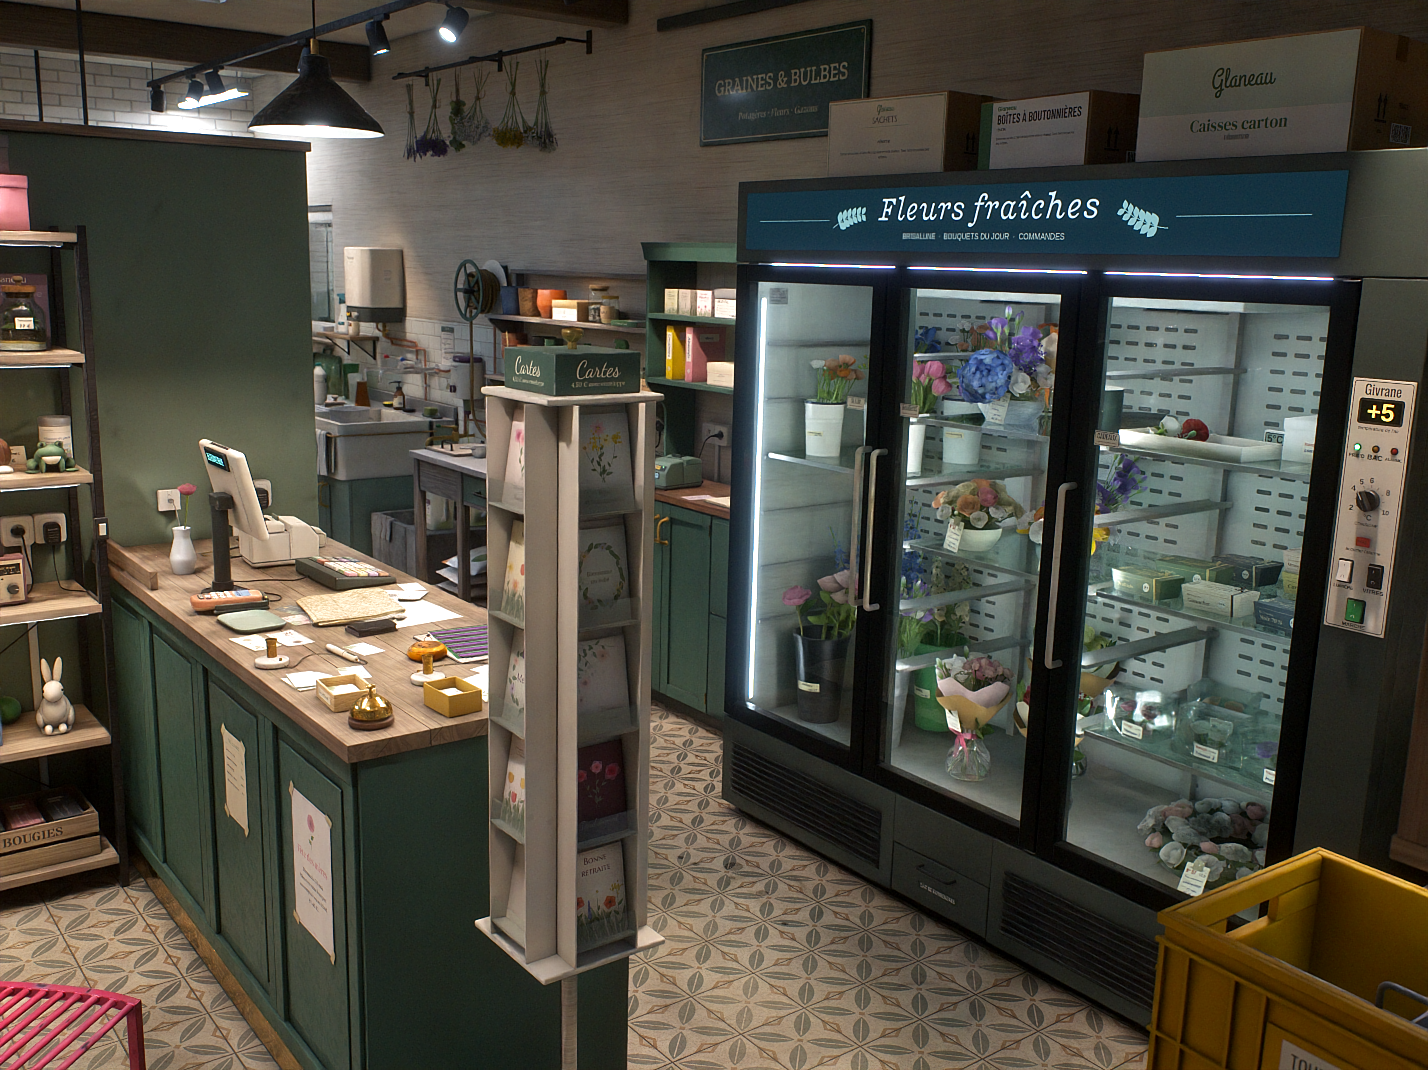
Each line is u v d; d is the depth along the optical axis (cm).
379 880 251.9
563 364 216.8
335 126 295.9
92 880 385.7
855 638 384.3
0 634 383.6
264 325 413.4
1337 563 267.2
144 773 376.9
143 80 910.5
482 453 628.9
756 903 382.3
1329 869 159.5
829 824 402.5
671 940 360.2
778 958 352.4
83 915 365.4
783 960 351.4
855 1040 316.0
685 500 512.3
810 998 333.6
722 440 548.6
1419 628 268.4
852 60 470.6
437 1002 264.6
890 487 366.9
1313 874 159.3
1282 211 269.0
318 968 274.1
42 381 378.5
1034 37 409.2
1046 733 331.6
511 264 681.5
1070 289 312.3
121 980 333.5
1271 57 290.0
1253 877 153.8
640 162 581.9
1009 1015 328.3
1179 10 369.5
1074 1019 327.3
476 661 294.2
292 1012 290.9
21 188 340.8
